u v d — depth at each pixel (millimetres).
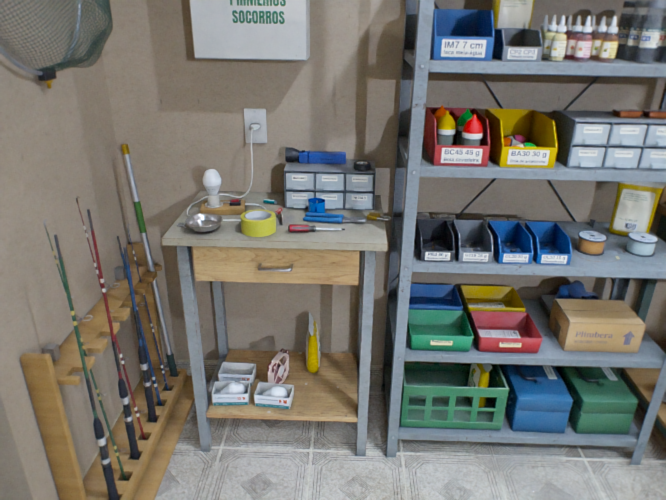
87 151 1683
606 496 1791
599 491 1809
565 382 1988
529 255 1606
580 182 1906
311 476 1845
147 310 1959
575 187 1914
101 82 1765
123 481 1693
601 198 1929
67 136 1562
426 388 1833
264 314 2169
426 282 2090
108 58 1769
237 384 1911
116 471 1728
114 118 1852
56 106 1499
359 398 1818
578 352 1770
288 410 1883
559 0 1664
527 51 1371
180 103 1825
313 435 2022
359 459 1918
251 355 2173
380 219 1699
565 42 1381
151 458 1841
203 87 1801
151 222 2012
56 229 1516
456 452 1956
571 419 1931
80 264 1658
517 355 1749
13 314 1329
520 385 1905
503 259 1612
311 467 1881
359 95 1799
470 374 2015
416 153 1461
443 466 1895
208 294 2137
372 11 1690
